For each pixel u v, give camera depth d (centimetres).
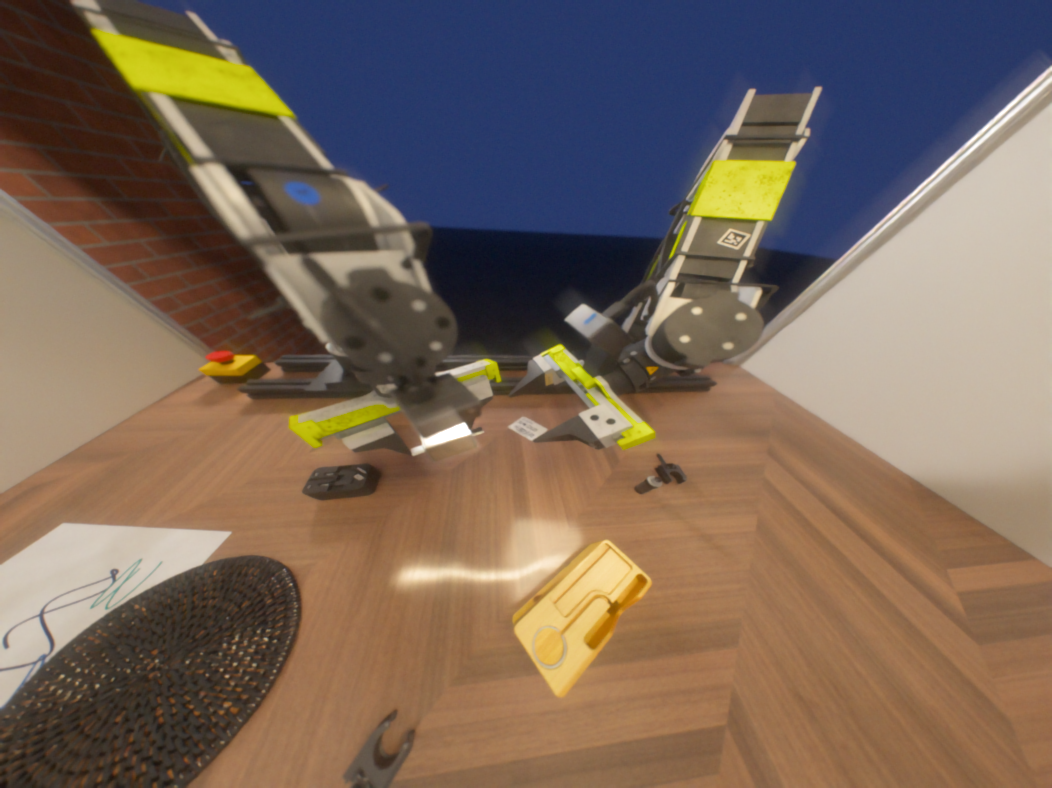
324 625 24.4
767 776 19.0
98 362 41.3
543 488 37.5
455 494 36.0
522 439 45.1
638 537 32.5
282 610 24.7
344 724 19.9
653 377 24.3
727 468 42.2
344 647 23.3
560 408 52.7
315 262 10.0
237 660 21.9
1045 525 32.3
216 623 23.7
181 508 32.5
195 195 98.3
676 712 21.2
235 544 29.6
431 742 19.4
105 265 73.7
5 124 59.3
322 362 56.2
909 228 42.1
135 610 24.2
